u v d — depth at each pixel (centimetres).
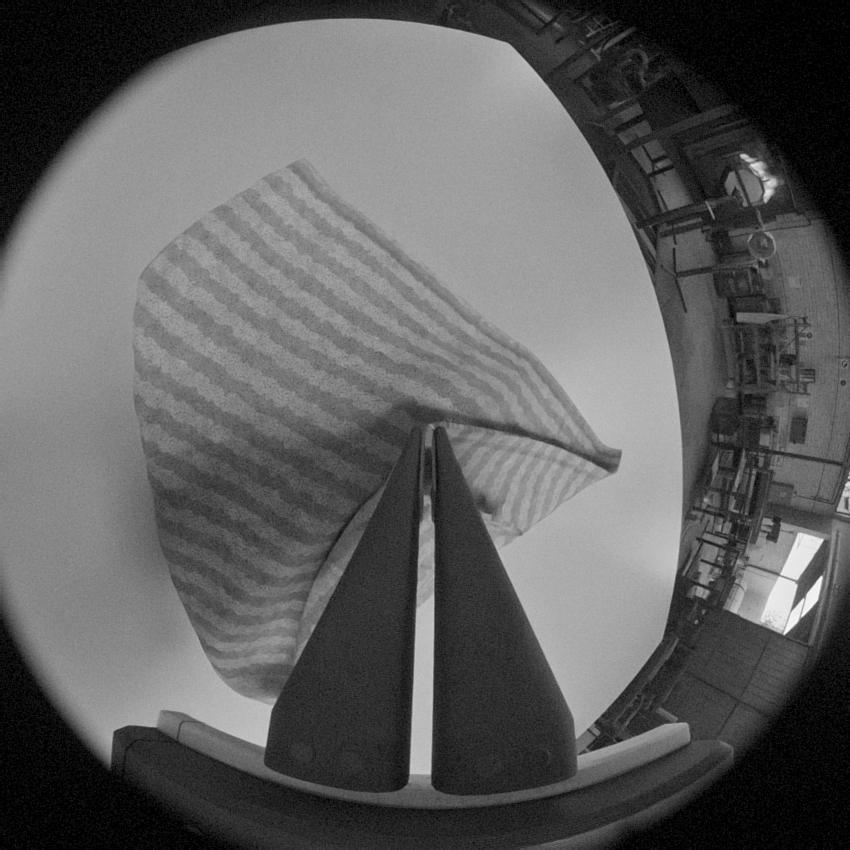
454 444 12.6
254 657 11.7
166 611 10.5
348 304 12.7
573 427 20.2
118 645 8.8
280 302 11.3
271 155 10.1
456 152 14.2
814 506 284.1
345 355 12.4
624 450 24.5
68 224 5.7
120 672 8.6
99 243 7.1
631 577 30.6
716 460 273.6
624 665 41.0
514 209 16.4
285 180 9.8
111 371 8.7
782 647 174.3
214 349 9.9
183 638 10.9
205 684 11.3
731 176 65.1
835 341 167.1
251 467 11.6
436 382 12.7
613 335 22.0
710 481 254.1
